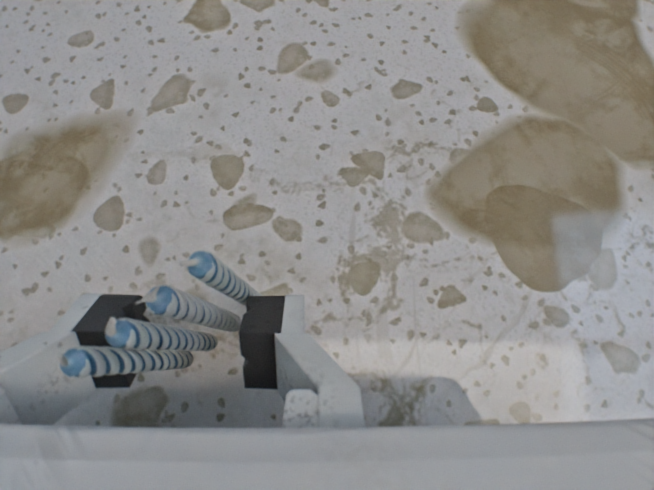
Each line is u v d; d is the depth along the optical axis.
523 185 0.139
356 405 0.068
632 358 0.123
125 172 0.140
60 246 0.133
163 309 0.068
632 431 0.055
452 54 0.155
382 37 0.157
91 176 0.140
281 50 0.155
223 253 0.132
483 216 0.136
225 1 0.162
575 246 0.133
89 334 0.086
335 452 0.052
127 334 0.068
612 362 0.122
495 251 0.132
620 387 0.120
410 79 0.151
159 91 0.150
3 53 0.155
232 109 0.148
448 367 0.122
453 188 0.139
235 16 0.160
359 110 0.147
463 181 0.139
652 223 0.135
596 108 0.148
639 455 0.051
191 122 0.146
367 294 0.128
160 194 0.138
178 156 0.142
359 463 0.050
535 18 0.160
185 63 0.153
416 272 0.130
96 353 0.070
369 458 0.051
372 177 0.140
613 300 0.128
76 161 0.142
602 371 0.122
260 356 0.090
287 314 0.093
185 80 0.151
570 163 0.142
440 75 0.152
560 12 0.161
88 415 0.118
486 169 0.141
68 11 0.161
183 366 0.116
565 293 0.128
